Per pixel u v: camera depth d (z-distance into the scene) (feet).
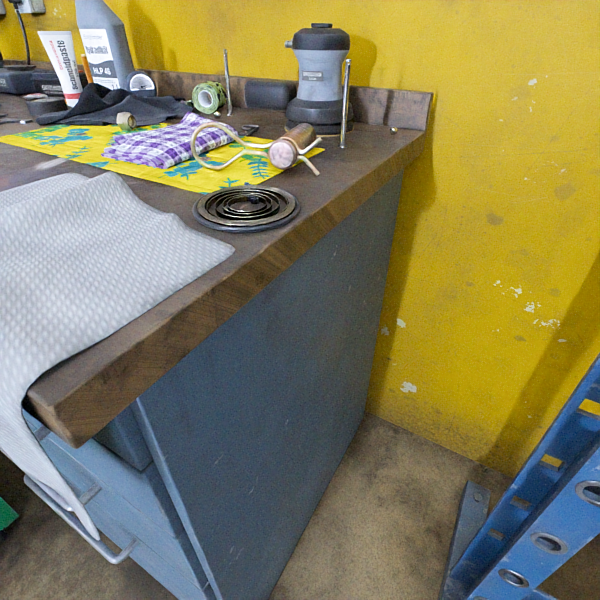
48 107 2.373
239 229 1.049
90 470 1.476
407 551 2.909
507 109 2.001
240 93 2.601
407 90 2.095
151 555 1.912
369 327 2.688
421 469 3.457
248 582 1.997
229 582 1.733
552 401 2.777
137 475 1.070
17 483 3.295
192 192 1.313
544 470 1.696
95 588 2.686
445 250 2.598
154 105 2.529
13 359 0.636
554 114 1.910
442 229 2.531
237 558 1.730
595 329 2.354
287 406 1.699
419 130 2.142
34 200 1.037
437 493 3.278
